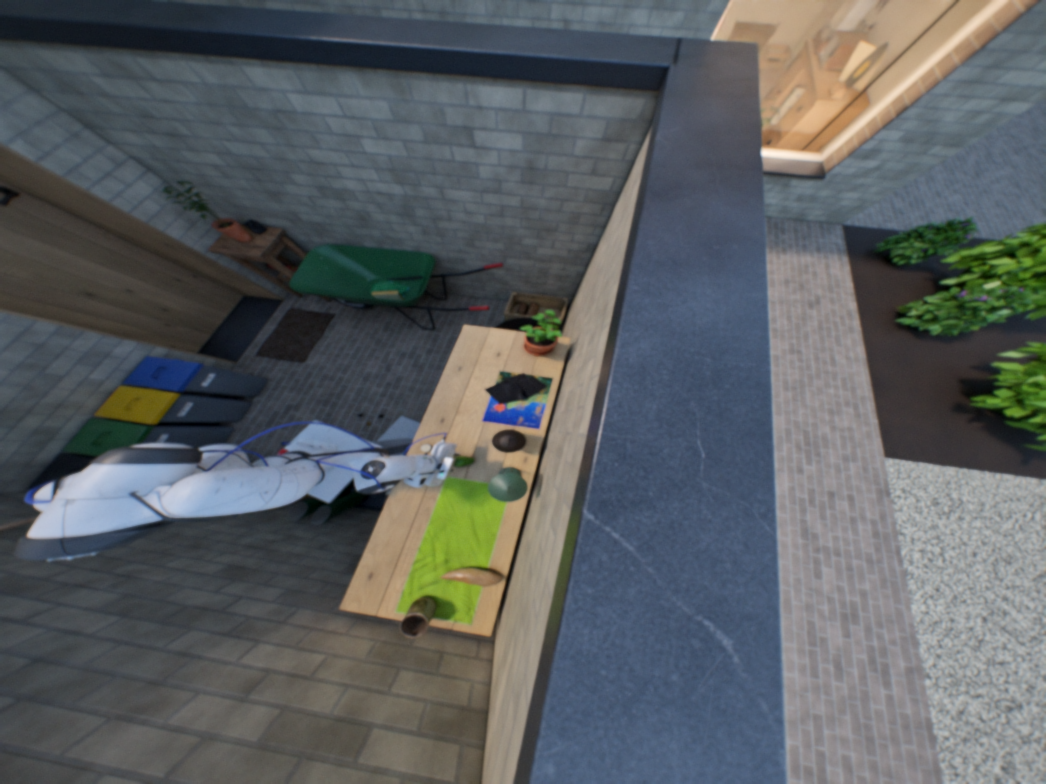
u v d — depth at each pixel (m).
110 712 0.494
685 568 0.298
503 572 0.825
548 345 0.995
